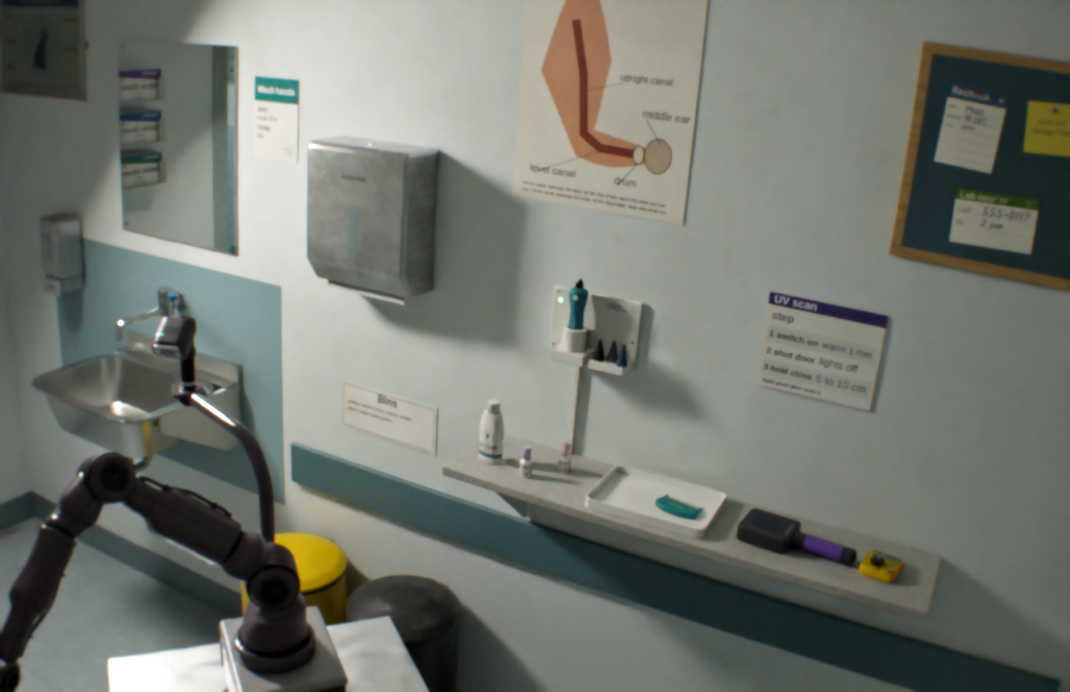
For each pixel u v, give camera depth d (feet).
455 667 7.848
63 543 3.912
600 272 6.786
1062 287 5.330
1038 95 5.119
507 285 7.168
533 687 8.107
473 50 6.784
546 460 7.123
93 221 9.239
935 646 6.292
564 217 6.803
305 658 4.747
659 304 6.640
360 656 5.749
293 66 7.566
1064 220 5.228
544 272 6.994
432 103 7.057
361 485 8.321
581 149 6.595
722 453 6.711
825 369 6.194
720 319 6.460
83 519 4.003
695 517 6.424
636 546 7.243
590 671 7.771
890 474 6.177
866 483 6.271
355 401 8.163
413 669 5.679
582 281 6.713
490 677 8.308
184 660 5.516
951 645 6.265
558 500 6.542
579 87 6.479
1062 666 5.924
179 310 8.902
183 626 9.563
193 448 9.369
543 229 6.905
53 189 9.433
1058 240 5.273
